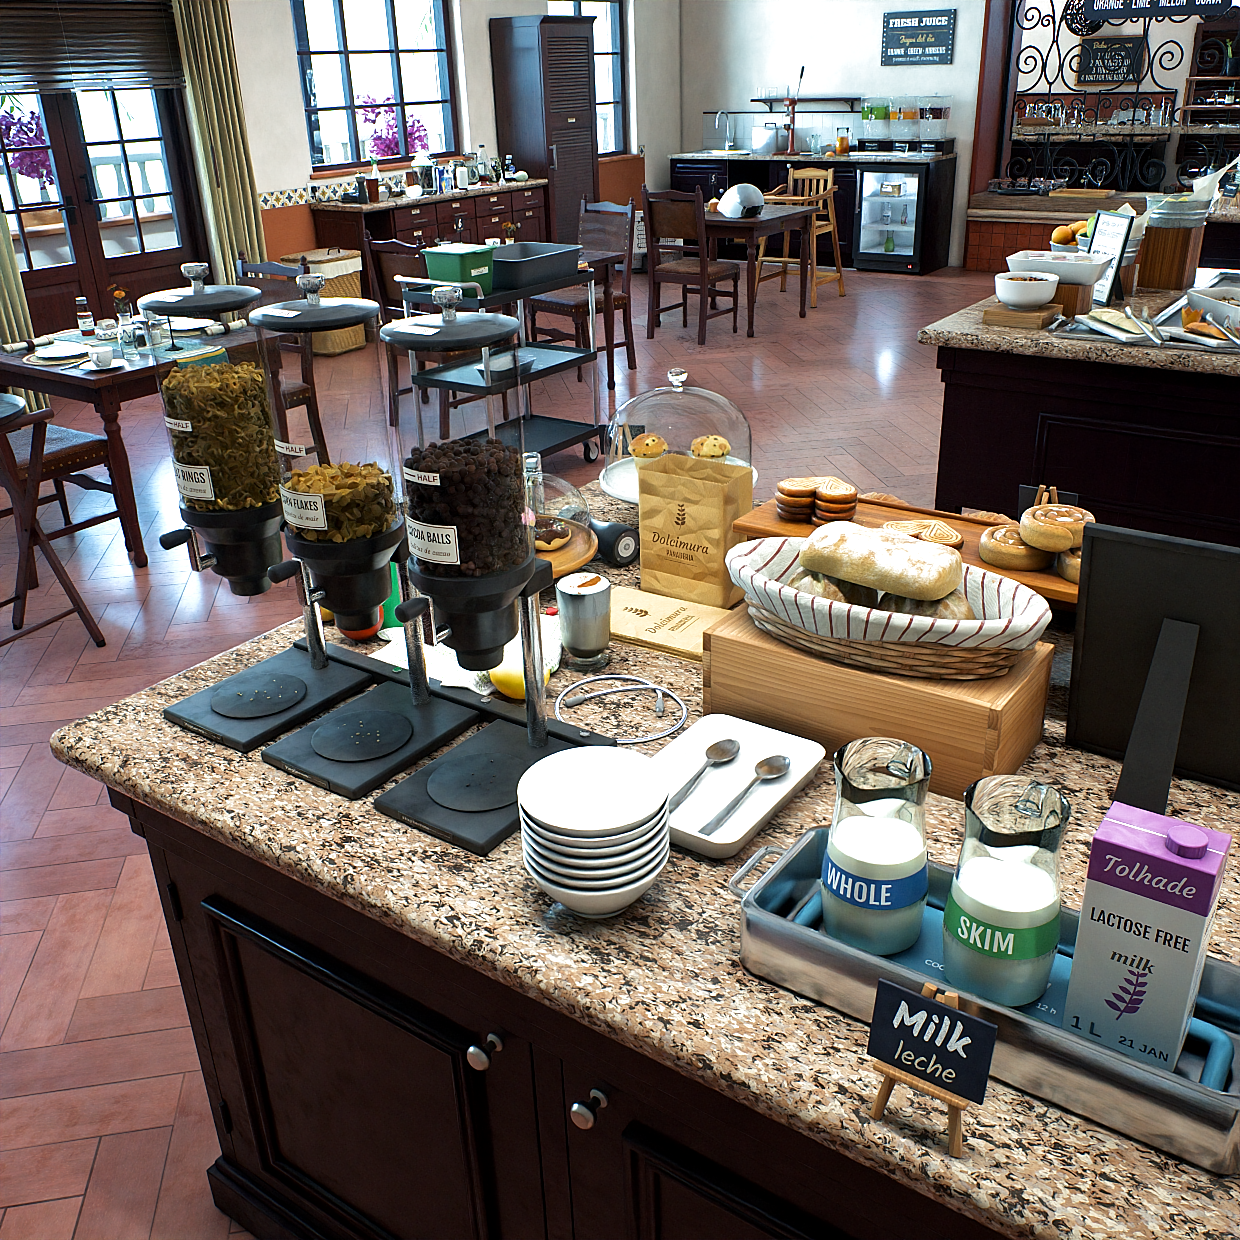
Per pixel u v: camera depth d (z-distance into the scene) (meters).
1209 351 3.326
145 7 6.929
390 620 1.838
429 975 1.358
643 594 1.896
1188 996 0.925
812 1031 1.057
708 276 7.718
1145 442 3.526
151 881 2.801
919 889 1.064
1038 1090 0.976
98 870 2.846
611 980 1.124
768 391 6.721
